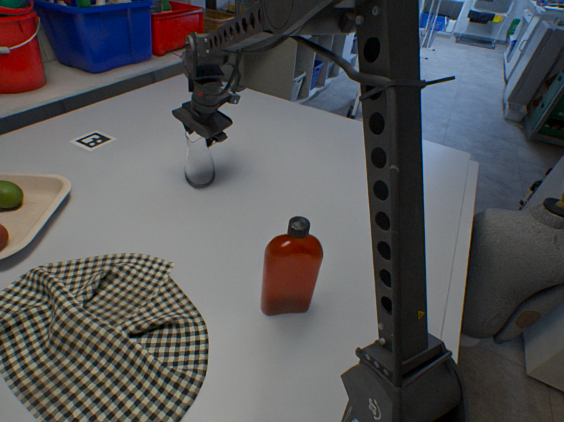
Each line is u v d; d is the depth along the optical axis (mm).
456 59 5421
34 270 581
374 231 282
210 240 707
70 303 520
